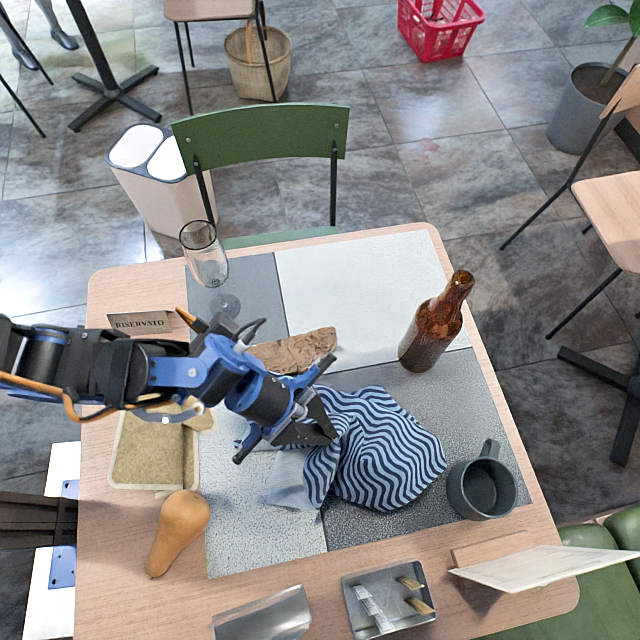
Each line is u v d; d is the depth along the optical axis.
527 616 0.580
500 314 1.645
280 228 1.798
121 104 2.116
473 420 0.697
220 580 0.588
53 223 1.775
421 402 0.708
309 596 0.583
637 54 1.947
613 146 2.090
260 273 0.811
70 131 2.021
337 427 0.579
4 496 0.480
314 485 0.562
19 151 1.953
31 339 0.475
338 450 0.554
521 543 0.604
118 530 0.612
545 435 1.440
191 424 0.670
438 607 0.581
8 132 2.006
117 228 1.773
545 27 2.538
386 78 2.270
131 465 0.650
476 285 1.701
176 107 2.117
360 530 0.619
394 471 0.592
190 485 0.640
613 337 1.616
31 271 1.667
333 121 0.981
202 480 0.643
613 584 0.851
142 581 0.584
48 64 2.241
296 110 0.957
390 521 0.626
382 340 0.757
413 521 0.627
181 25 2.431
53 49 2.300
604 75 1.892
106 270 0.807
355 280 0.811
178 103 2.131
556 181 1.971
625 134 2.084
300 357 0.723
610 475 1.388
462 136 2.086
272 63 1.940
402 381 0.723
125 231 1.767
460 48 2.391
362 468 0.595
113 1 2.523
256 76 1.983
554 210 1.891
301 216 1.831
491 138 2.087
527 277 1.726
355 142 2.044
